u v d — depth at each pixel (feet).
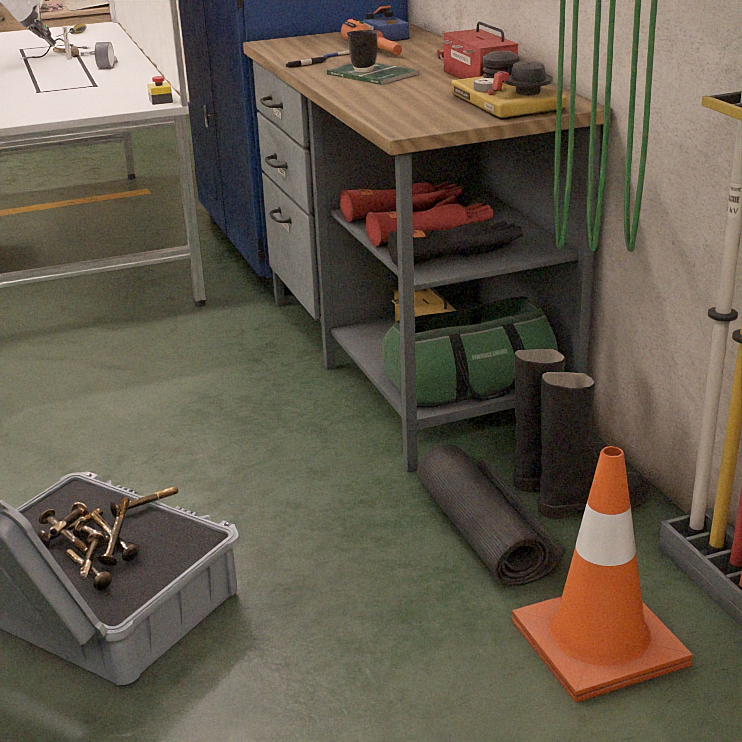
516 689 7.576
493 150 11.012
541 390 8.886
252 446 10.466
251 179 12.783
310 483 9.882
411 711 7.433
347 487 9.805
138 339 12.578
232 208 13.852
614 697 7.478
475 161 11.360
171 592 7.817
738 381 7.869
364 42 10.187
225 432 10.710
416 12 12.366
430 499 9.597
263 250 13.177
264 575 8.761
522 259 9.732
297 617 8.308
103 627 7.260
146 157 18.721
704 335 8.562
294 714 7.447
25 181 17.809
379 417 10.855
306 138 10.753
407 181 8.799
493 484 9.521
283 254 12.250
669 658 7.643
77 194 17.146
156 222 15.921
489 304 10.611
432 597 8.454
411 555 8.918
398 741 7.206
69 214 16.353
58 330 12.863
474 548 8.713
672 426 9.219
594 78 8.004
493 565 8.408
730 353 8.304
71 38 15.772
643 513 9.305
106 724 7.429
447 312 10.359
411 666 7.808
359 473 9.995
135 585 7.890
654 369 9.304
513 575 8.522
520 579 8.535
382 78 10.131
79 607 7.091
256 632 8.178
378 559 8.888
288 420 10.867
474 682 7.649
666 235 8.771
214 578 8.285
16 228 15.912
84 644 7.732
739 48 7.559
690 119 8.205
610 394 10.054
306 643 8.055
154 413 11.083
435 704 7.481
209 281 13.967
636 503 9.365
